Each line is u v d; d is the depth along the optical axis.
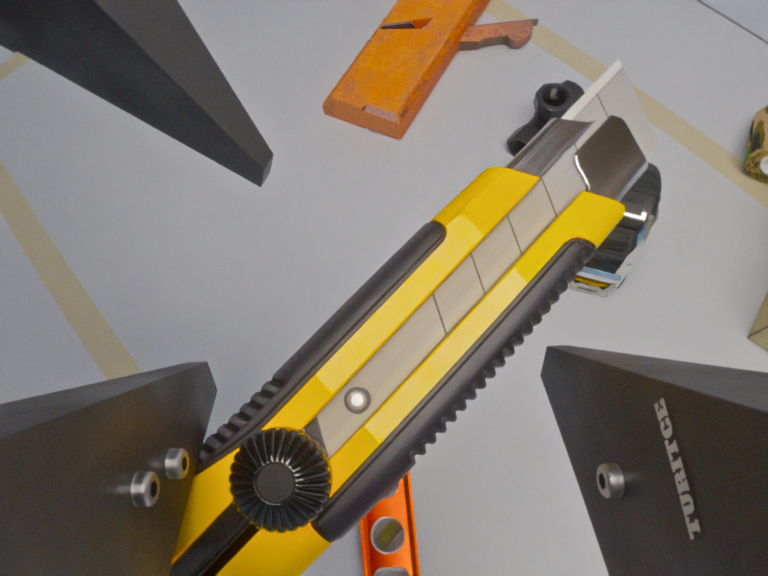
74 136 0.500
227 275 0.427
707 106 0.465
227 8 0.557
